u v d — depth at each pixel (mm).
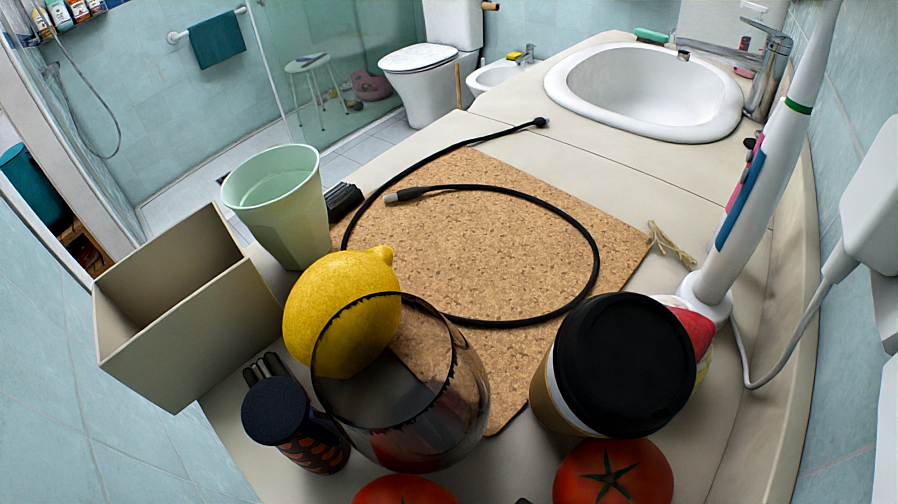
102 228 1115
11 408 175
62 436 218
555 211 349
